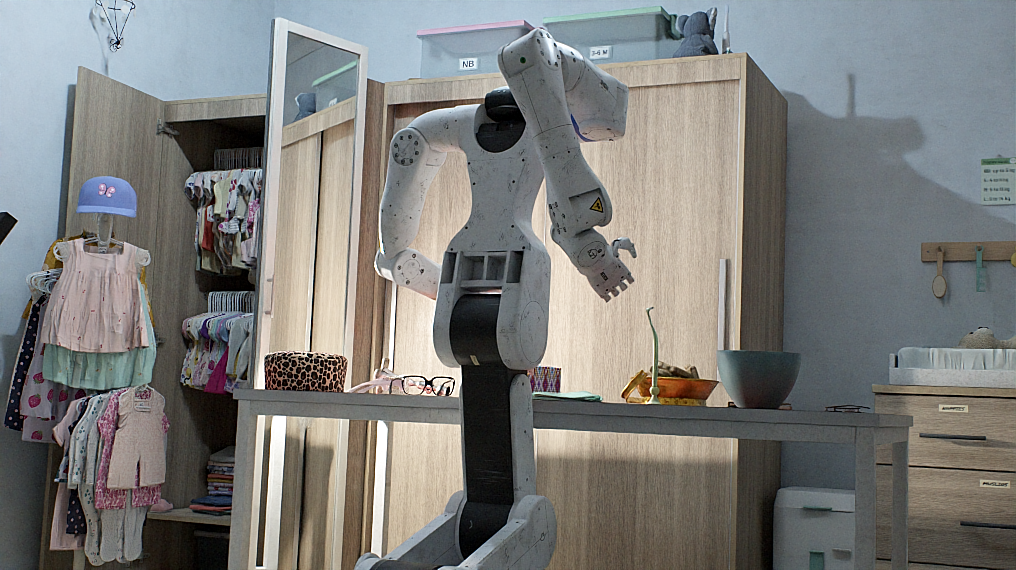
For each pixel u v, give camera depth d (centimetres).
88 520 359.3
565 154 221.1
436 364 384.4
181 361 444.4
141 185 423.5
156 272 432.2
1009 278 377.3
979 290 376.0
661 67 359.2
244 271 478.9
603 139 247.6
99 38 411.3
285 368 292.9
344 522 379.4
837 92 405.0
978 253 377.5
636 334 354.9
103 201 367.3
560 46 229.4
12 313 376.8
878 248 394.3
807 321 401.1
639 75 361.8
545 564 250.7
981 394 330.4
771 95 379.5
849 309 396.0
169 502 438.4
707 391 299.7
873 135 398.7
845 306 396.6
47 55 390.2
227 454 454.5
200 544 454.2
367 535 384.7
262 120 455.2
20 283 379.7
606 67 366.4
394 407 277.6
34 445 384.8
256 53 491.6
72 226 389.1
